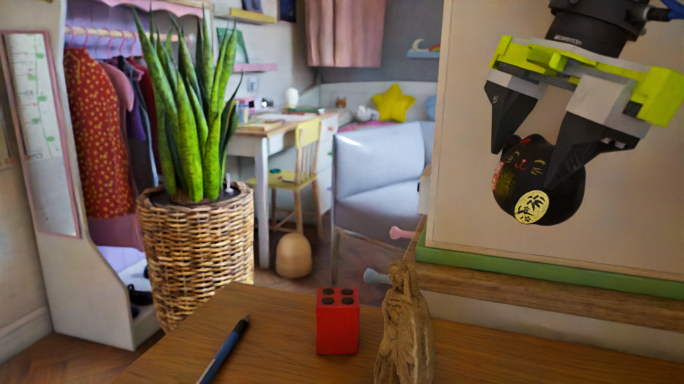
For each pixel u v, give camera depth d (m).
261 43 3.066
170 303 1.472
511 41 0.420
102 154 1.514
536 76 0.386
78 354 1.597
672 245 0.483
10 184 1.524
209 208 1.386
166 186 1.478
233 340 0.461
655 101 0.276
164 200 1.505
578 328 0.508
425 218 0.735
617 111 0.294
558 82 0.361
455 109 0.514
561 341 0.485
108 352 1.611
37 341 1.664
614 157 0.477
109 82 1.432
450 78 0.506
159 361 0.441
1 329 1.542
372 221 1.872
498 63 0.441
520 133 0.499
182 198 1.469
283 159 2.822
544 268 0.528
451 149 0.527
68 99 1.486
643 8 0.306
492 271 0.548
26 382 1.458
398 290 0.371
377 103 3.771
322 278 2.186
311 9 3.210
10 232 1.541
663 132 0.457
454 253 0.557
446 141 0.527
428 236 0.566
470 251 0.554
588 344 0.510
